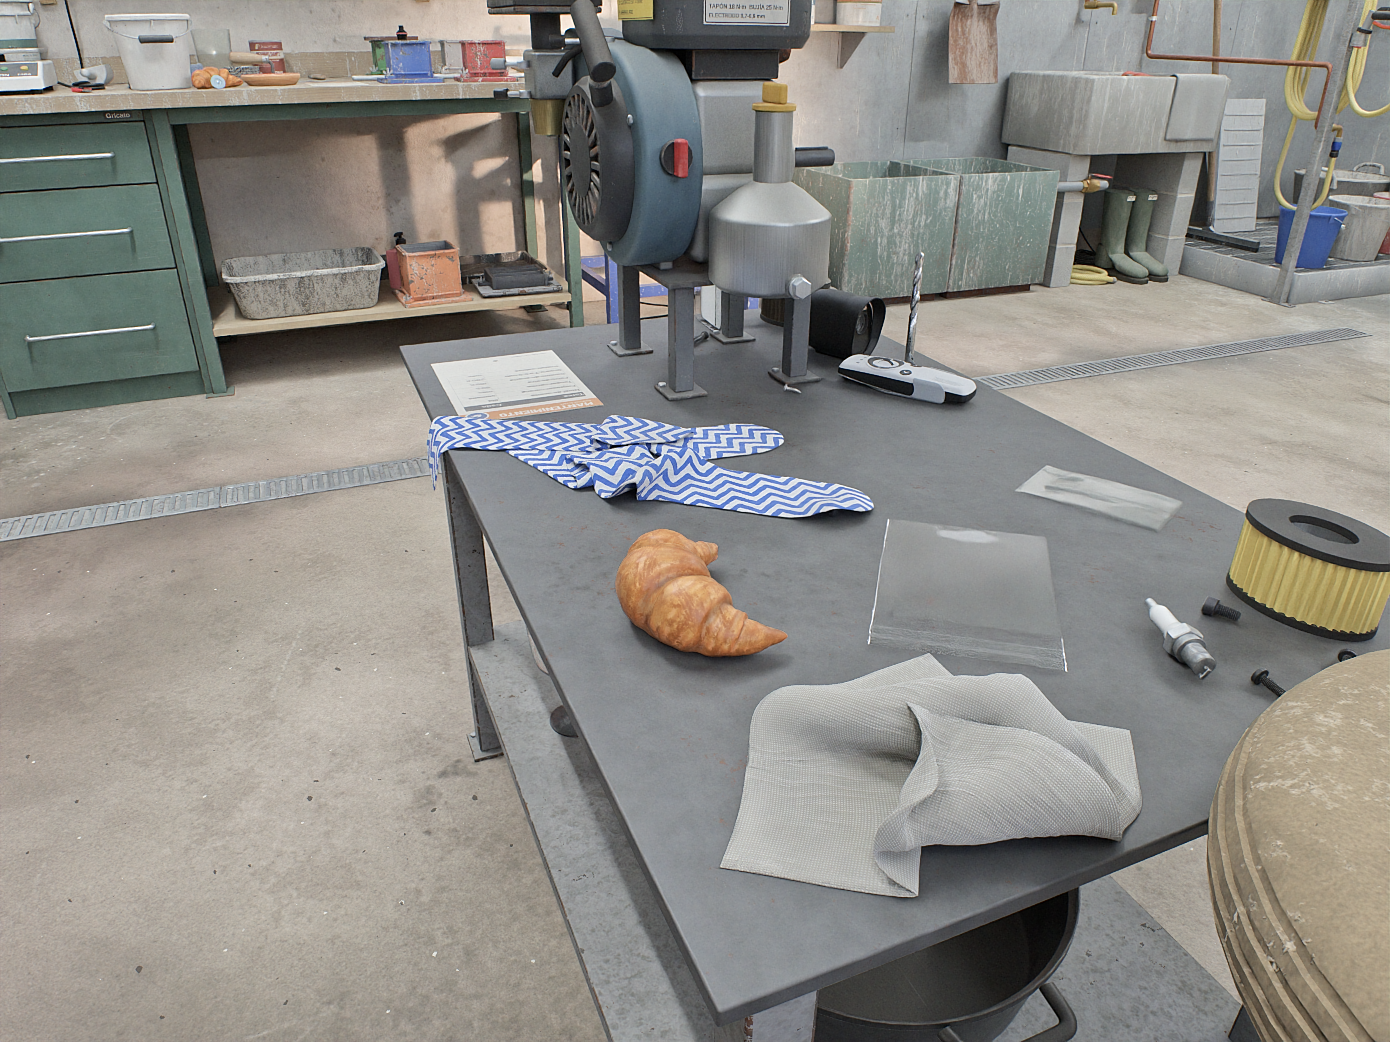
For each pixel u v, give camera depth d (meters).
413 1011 1.058
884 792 0.497
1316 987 0.320
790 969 0.404
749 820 0.481
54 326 2.605
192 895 1.196
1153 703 0.568
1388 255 4.324
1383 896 0.327
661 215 0.929
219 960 1.111
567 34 1.042
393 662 1.651
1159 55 4.290
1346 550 0.615
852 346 1.123
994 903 0.436
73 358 2.658
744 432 0.942
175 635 1.716
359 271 2.888
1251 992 0.347
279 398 2.832
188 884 1.212
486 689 1.261
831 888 0.443
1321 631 0.631
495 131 3.454
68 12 2.711
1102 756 0.524
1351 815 0.362
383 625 1.754
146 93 2.412
